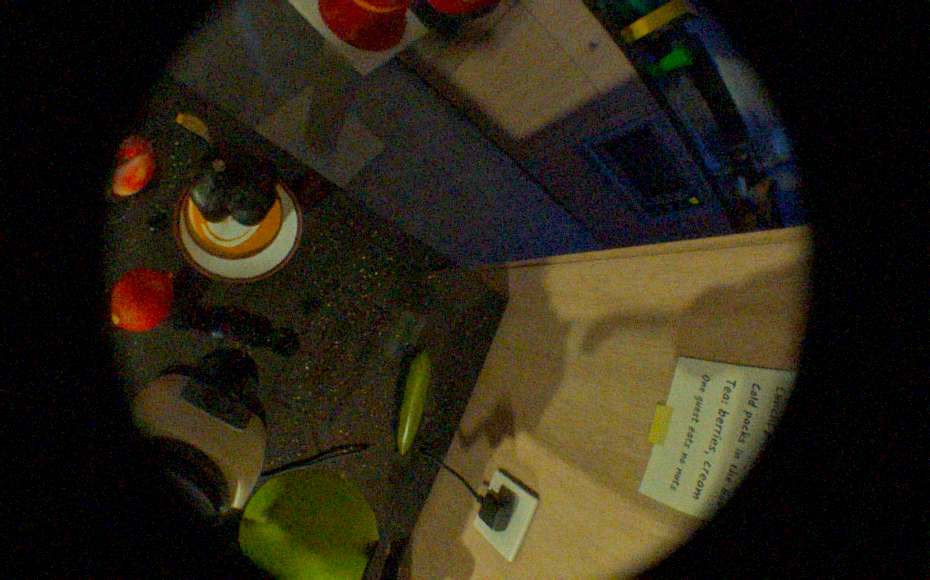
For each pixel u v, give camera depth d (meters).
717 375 0.280
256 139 0.414
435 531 0.454
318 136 1.169
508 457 0.432
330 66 0.801
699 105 1.253
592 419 0.366
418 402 0.474
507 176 1.822
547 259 0.600
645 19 0.936
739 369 0.266
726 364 0.278
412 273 0.522
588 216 1.967
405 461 0.493
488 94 1.457
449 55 1.344
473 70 1.368
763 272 0.287
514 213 1.831
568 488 0.340
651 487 0.274
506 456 0.435
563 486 0.347
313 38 1.305
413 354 0.513
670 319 0.352
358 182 1.381
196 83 1.062
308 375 0.431
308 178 0.448
